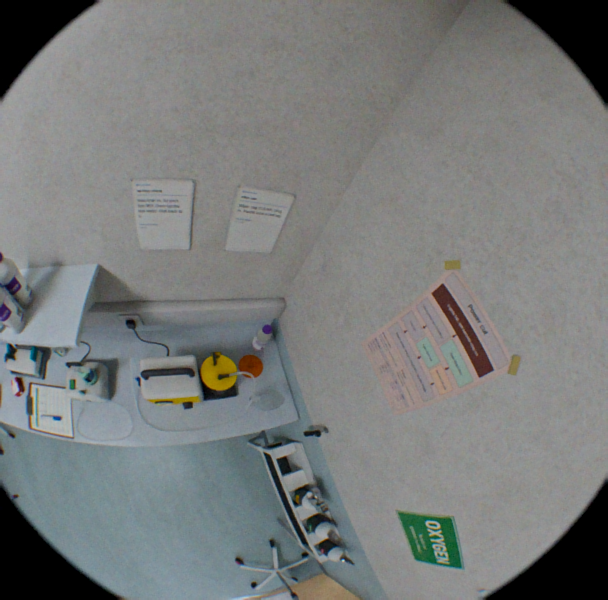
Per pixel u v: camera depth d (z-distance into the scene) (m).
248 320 0.875
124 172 0.267
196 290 0.671
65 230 0.264
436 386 0.306
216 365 0.617
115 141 0.204
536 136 0.093
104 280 0.453
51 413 0.264
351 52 0.194
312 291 0.697
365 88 0.274
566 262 0.107
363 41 0.168
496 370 0.208
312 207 0.544
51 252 0.268
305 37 0.159
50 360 0.379
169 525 0.539
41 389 0.279
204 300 0.725
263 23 0.118
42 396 0.268
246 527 0.768
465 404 0.247
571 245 0.096
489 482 0.143
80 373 0.373
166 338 0.767
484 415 0.209
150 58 0.104
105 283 0.464
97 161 0.210
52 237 0.245
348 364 0.538
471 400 0.238
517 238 0.180
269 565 0.520
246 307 0.787
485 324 0.235
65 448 0.451
